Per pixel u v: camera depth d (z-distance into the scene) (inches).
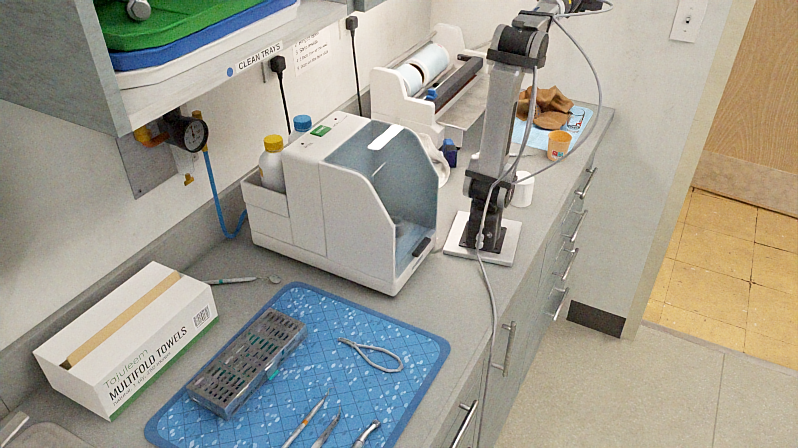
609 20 66.16
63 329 38.00
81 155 37.20
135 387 37.65
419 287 46.38
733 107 109.60
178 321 39.48
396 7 67.53
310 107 58.06
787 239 108.78
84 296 39.81
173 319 38.98
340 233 43.76
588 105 71.77
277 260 48.83
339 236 44.00
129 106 24.99
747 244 107.56
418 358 40.56
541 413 79.03
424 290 46.11
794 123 105.36
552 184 58.02
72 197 37.49
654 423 77.92
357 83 62.47
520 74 42.51
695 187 122.19
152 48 25.56
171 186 44.74
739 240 108.46
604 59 68.72
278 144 44.22
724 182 117.47
